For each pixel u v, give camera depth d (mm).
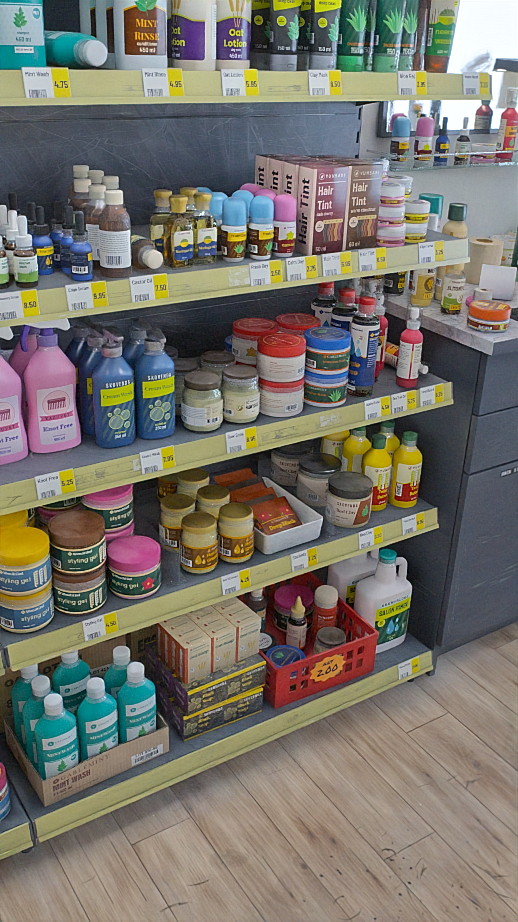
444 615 2141
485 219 2434
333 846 1763
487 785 1922
